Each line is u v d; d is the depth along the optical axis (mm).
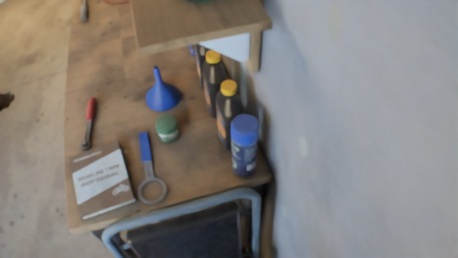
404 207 376
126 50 1259
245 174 903
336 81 472
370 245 480
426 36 279
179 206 766
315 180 644
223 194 787
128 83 1143
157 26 559
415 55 302
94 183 868
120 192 855
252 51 749
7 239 1588
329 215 615
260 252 1510
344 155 504
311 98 570
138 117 1046
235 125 777
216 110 919
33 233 1641
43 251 1580
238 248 947
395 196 392
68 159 939
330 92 498
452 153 281
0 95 2332
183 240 805
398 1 302
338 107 486
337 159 530
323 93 522
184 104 1083
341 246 590
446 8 243
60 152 2006
